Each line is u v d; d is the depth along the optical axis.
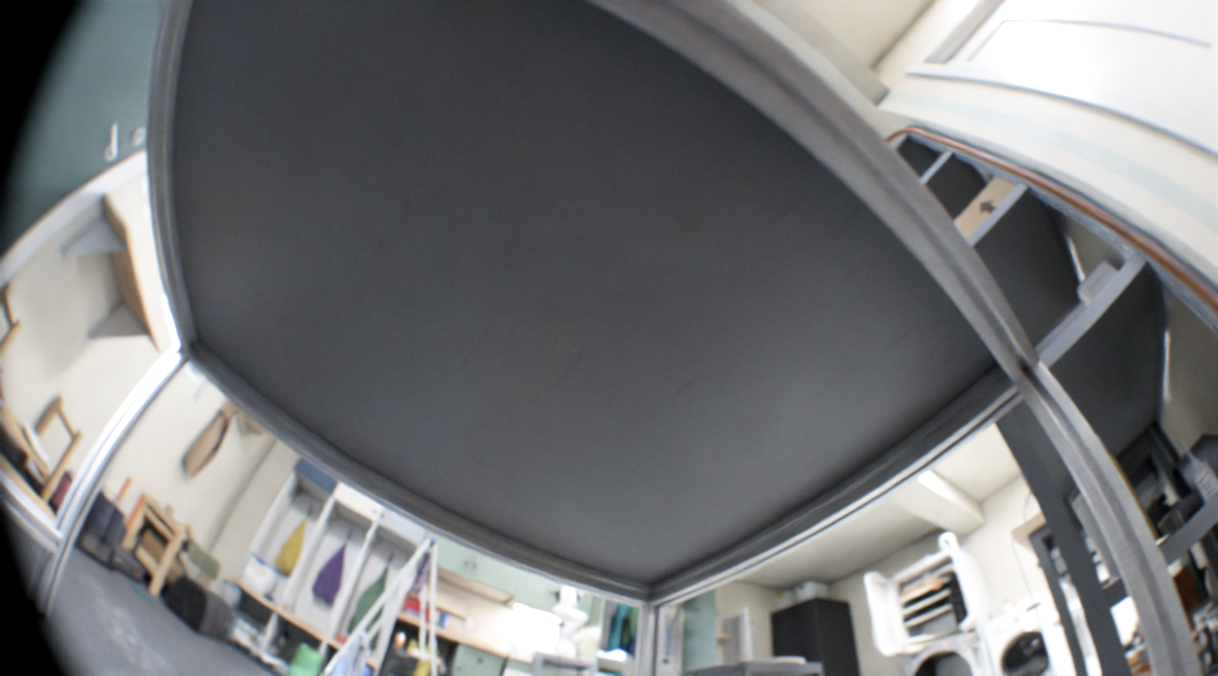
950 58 1.031
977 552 3.452
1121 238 0.367
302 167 0.308
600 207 0.358
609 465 0.592
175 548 0.744
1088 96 0.419
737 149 0.321
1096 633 0.209
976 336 0.426
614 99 0.297
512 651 2.557
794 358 0.457
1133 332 0.427
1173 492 0.479
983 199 0.755
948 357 0.448
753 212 0.356
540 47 0.266
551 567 0.804
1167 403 0.497
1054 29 0.585
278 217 0.342
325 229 0.360
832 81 1.403
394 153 0.314
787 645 4.147
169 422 0.957
